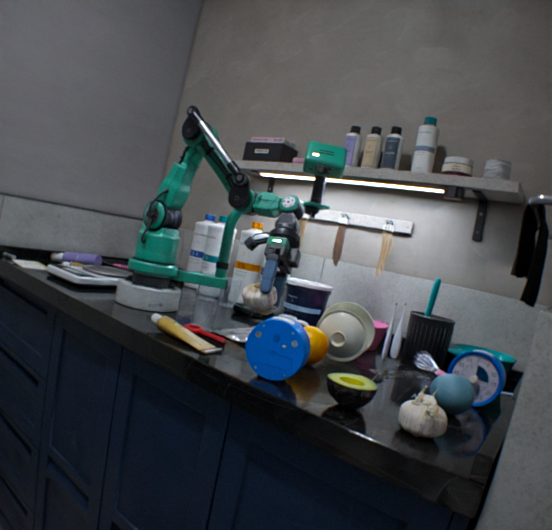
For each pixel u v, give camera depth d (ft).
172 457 2.271
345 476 1.636
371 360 2.815
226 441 2.019
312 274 4.049
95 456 2.691
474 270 3.201
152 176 5.408
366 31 3.909
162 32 5.043
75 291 3.083
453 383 1.904
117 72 4.708
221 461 2.029
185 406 2.236
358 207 3.848
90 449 2.770
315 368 2.358
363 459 1.530
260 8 4.771
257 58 4.732
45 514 3.142
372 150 3.524
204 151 2.910
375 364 2.721
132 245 5.342
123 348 2.583
